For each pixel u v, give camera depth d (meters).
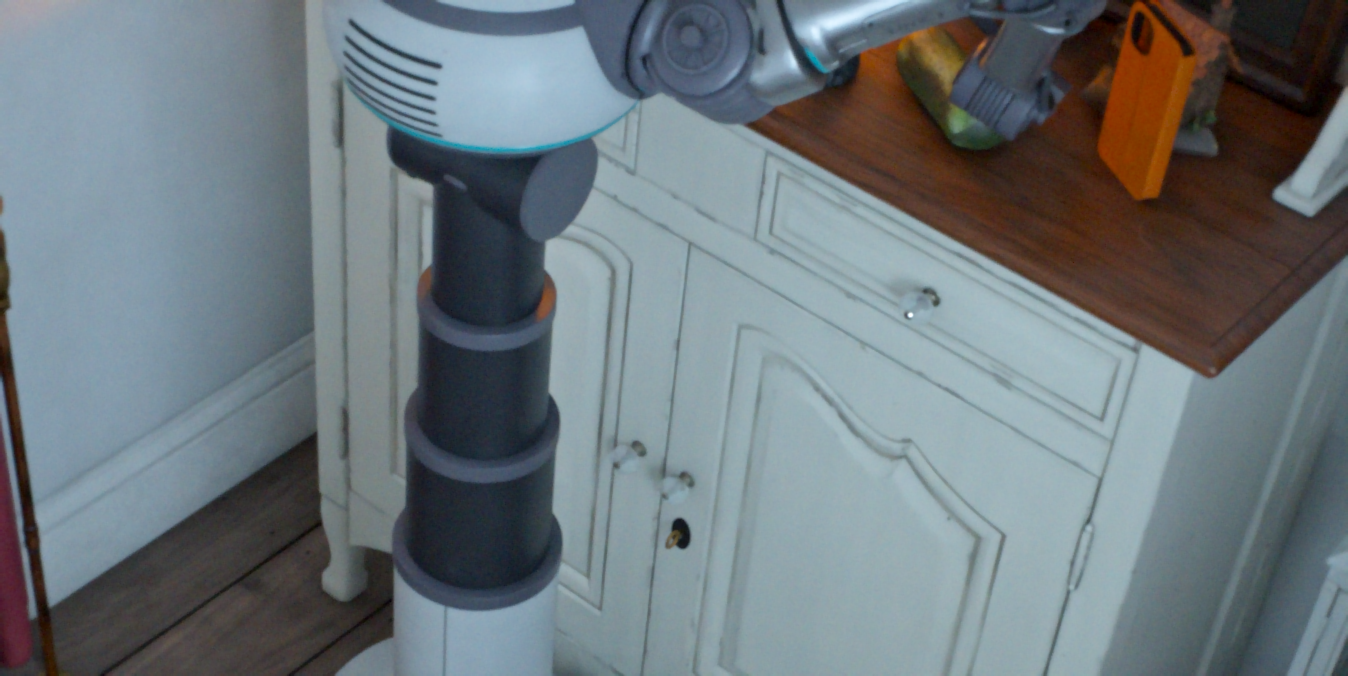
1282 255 1.913
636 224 2.192
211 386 2.928
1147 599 2.116
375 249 2.479
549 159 1.801
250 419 2.992
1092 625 2.074
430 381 1.984
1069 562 2.052
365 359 2.598
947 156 1.970
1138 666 2.247
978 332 1.977
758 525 2.310
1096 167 1.977
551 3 1.674
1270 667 2.570
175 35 2.561
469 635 2.143
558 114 1.699
